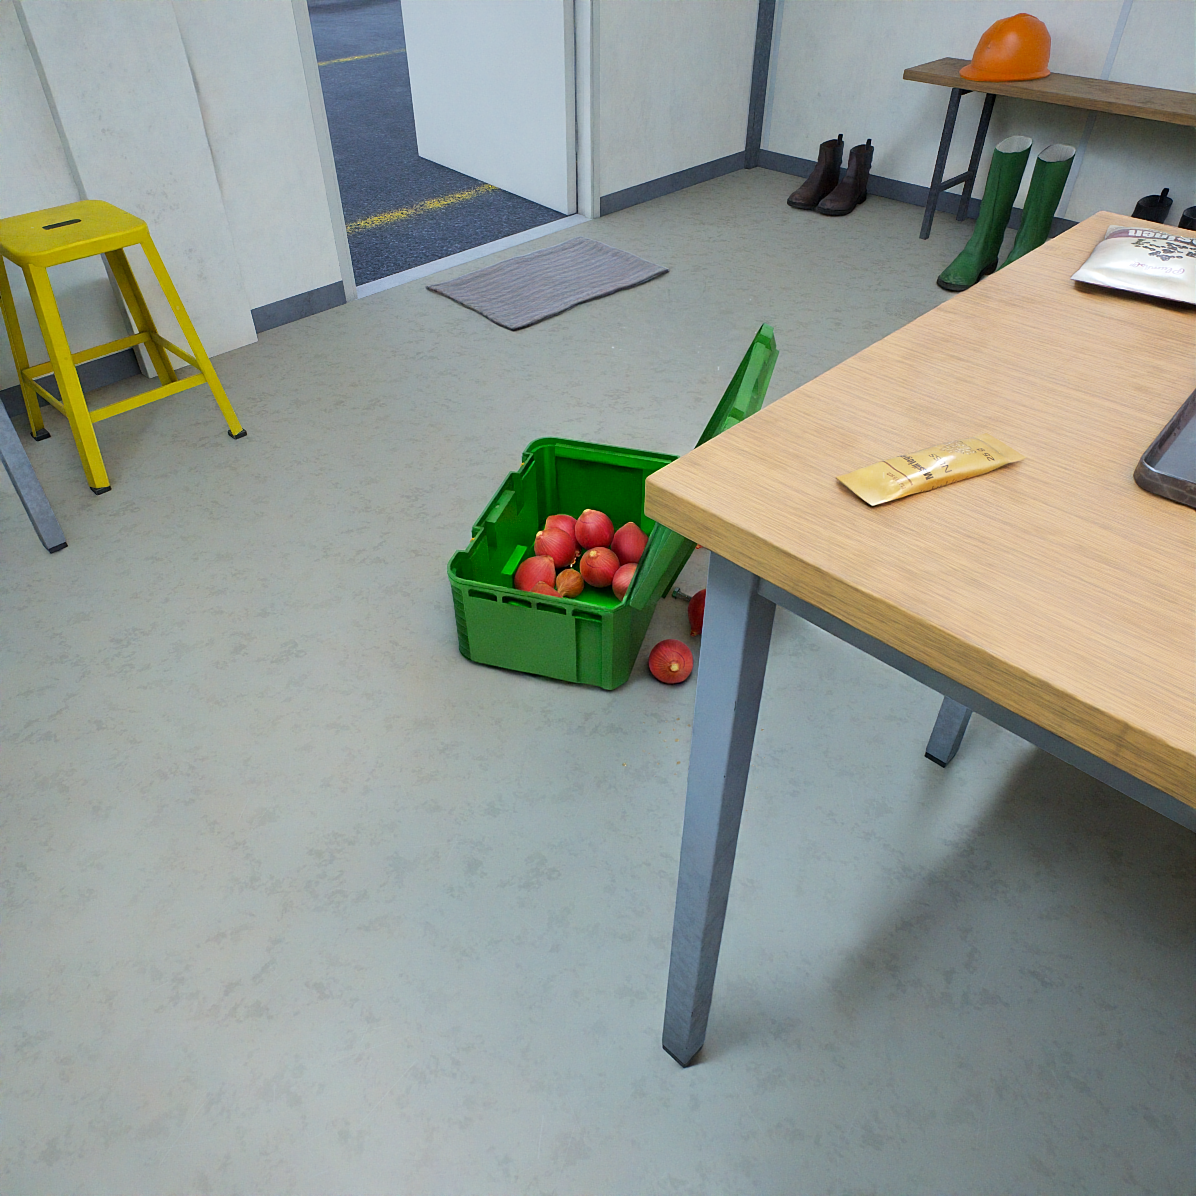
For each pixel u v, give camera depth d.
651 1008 1.063
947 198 3.198
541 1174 0.932
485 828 1.253
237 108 2.174
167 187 2.099
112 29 1.887
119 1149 0.950
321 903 1.166
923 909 1.159
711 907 0.808
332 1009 1.062
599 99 2.955
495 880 1.191
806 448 0.566
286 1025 1.048
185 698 1.439
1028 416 0.597
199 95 2.102
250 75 2.162
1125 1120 0.971
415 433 2.063
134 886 1.185
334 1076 1.005
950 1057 1.020
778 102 3.471
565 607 1.338
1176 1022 1.050
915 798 1.291
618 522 1.760
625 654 1.396
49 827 1.255
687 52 3.141
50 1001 1.070
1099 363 0.655
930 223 2.985
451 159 3.593
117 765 1.337
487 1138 0.958
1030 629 0.439
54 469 1.949
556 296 2.642
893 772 1.326
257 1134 0.961
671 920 1.148
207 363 1.936
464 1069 1.011
